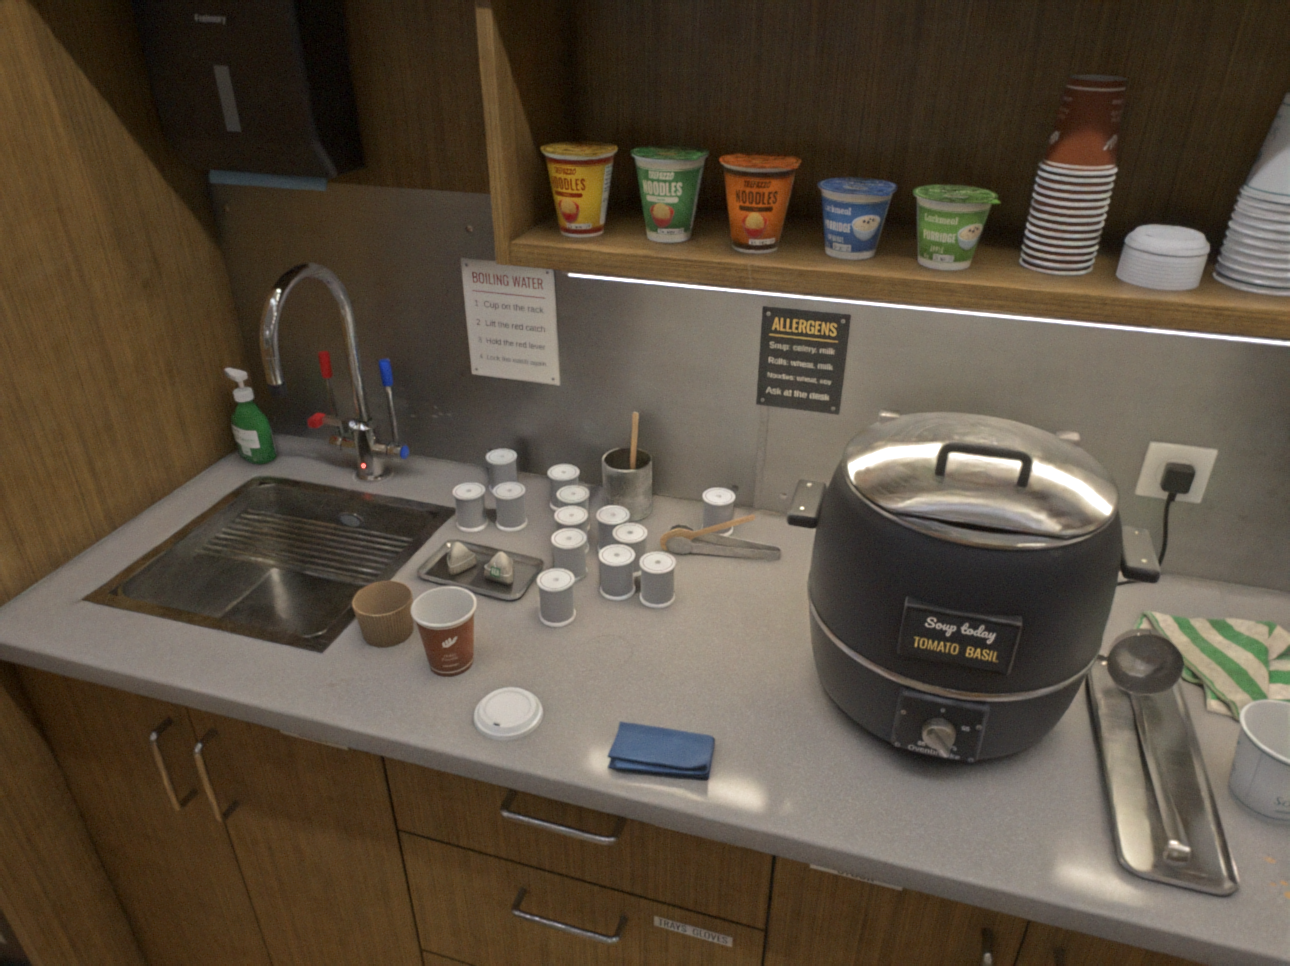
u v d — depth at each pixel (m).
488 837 1.170
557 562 1.324
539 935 1.242
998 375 1.287
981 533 0.890
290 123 1.291
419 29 1.295
